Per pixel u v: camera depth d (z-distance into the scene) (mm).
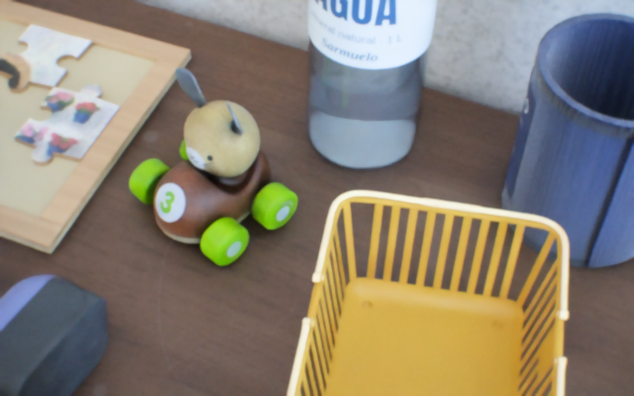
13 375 534
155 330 639
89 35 809
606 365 631
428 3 633
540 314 655
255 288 663
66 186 703
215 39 823
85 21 820
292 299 658
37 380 548
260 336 639
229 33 828
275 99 779
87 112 752
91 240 684
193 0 866
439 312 650
